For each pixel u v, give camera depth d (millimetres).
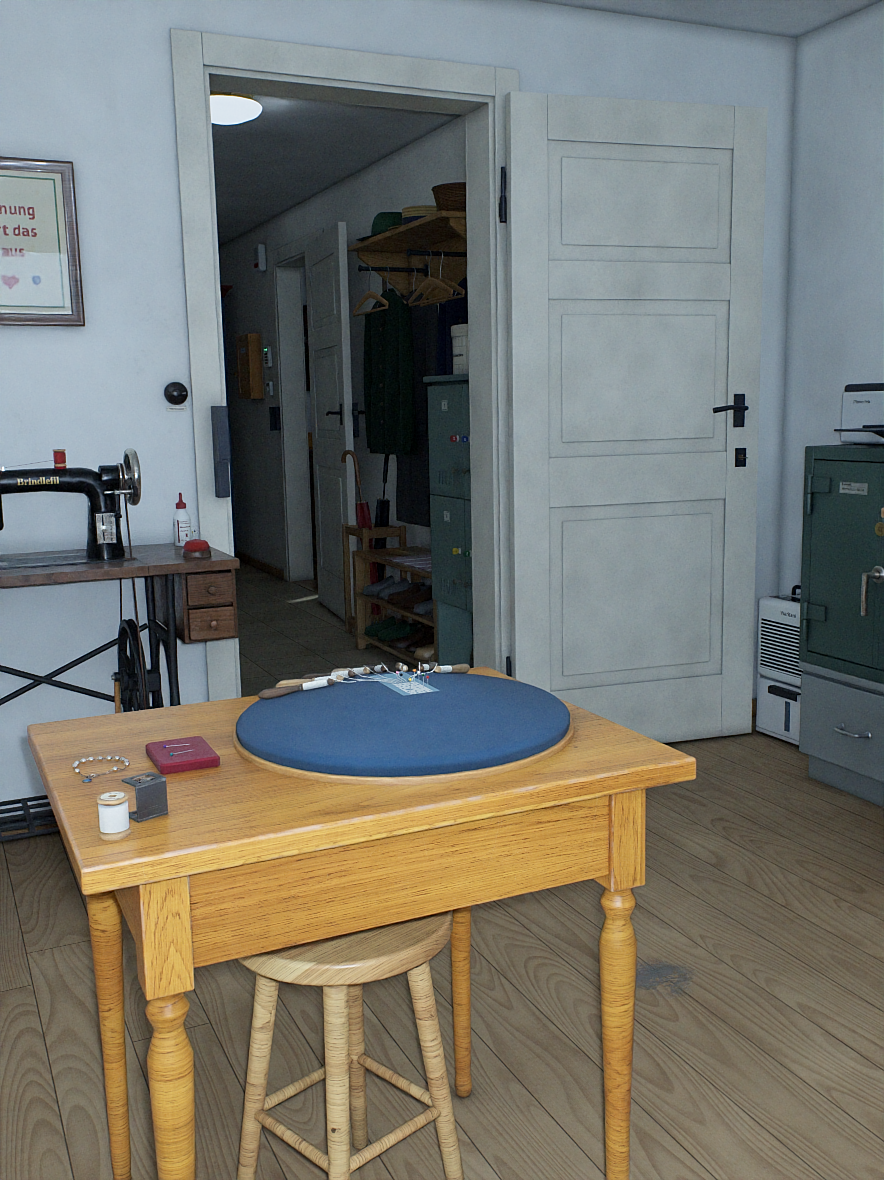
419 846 1236
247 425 7991
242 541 8392
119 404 3002
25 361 2891
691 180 3463
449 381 4060
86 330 2942
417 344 4951
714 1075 1909
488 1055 1978
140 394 3021
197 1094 1886
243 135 4899
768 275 3830
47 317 2883
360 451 6012
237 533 8504
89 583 3032
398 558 4922
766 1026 2054
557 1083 1894
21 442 2913
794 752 3627
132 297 2979
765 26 3617
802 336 3825
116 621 3075
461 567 4079
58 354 2922
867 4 3443
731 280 3552
